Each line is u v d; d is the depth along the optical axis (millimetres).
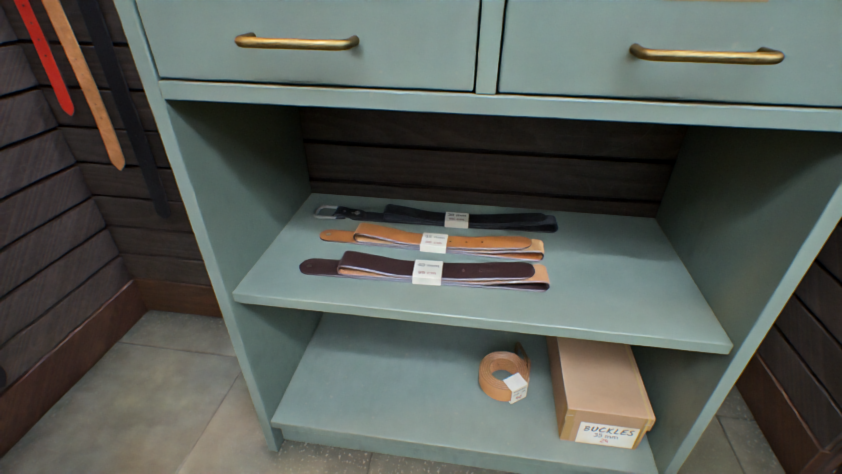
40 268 817
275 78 402
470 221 724
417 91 392
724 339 516
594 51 351
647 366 742
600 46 349
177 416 845
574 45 351
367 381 811
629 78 359
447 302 569
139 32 395
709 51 313
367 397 781
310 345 886
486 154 744
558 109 379
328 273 615
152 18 387
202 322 1064
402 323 941
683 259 649
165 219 930
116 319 1000
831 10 314
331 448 792
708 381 556
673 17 331
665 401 667
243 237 602
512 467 746
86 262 914
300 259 649
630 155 709
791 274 436
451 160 759
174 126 448
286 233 711
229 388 902
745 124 364
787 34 326
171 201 910
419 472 755
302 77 398
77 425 827
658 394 692
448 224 727
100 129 792
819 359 710
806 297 748
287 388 796
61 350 870
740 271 510
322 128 761
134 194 904
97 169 882
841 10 314
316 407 763
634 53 335
